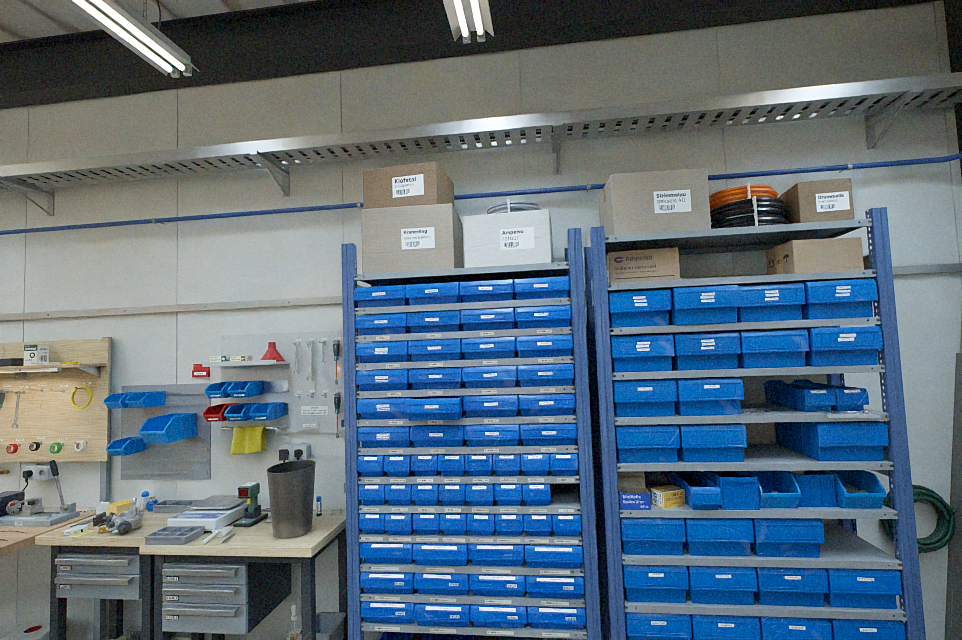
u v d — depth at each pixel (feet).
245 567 6.928
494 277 7.855
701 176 6.696
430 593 6.736
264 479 8.651
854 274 6.237
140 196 9.308
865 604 6.069
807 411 6.437
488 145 8.091
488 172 8.455
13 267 9.579
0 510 8.265
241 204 9.025
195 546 6.897
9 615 9.141
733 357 6.439
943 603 7.180
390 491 6.826
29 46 9.384
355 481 6.908
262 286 8.874
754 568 6.219
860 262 6.342
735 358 6.435
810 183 6.600
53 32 9.070
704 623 6.232
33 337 9.428
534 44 8.333
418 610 6.638
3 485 9.321
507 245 6.970
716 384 6.381
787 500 6.231
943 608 7.176
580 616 6.401
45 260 9.495
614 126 7.566
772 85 7.928
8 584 9.182
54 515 8.251
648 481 7.813
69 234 9.460
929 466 7.309
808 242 6.397
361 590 6.874
